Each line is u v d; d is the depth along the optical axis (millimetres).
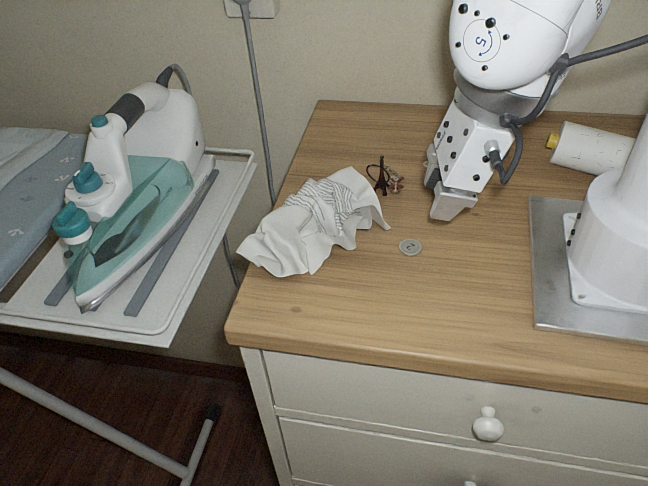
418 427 589
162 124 673
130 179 596
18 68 899
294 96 828
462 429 572
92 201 547
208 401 1447
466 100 411
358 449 658
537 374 453
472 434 575
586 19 335
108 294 587
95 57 852
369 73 776
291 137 883
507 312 498
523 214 597
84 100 918
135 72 857
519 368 455
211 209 702
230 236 1086
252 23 759
